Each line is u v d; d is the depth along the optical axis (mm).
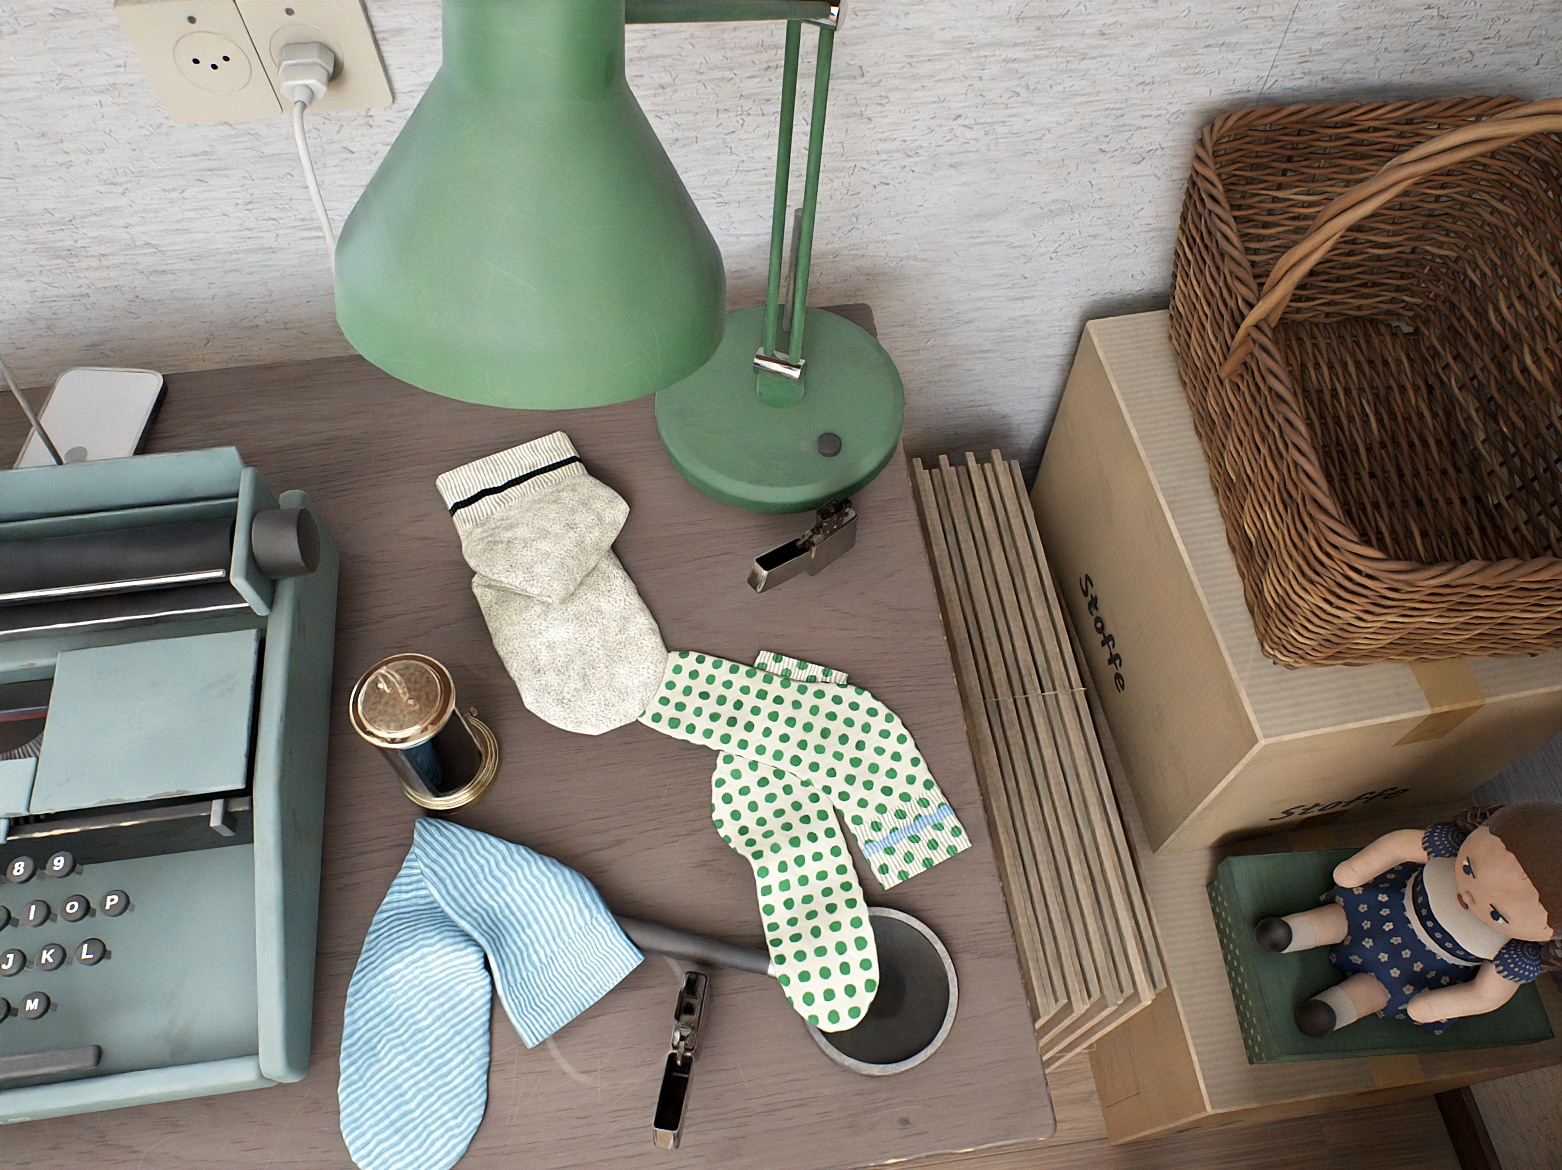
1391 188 665
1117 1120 1224
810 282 1020
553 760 684
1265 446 765
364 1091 592
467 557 715
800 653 718
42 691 652
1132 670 1047
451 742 618
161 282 924
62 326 949
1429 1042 920
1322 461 939
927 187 945
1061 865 913
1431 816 1090
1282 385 730
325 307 970
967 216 978
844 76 844
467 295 356
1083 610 1148
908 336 1099
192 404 813
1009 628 1011
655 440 797
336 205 882
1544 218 880
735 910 642
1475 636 779
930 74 853
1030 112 894
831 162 910
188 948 611
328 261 928
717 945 620
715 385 795
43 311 933
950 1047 607
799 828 656
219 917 618
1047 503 1203
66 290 918
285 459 790
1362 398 972
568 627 715
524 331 359
